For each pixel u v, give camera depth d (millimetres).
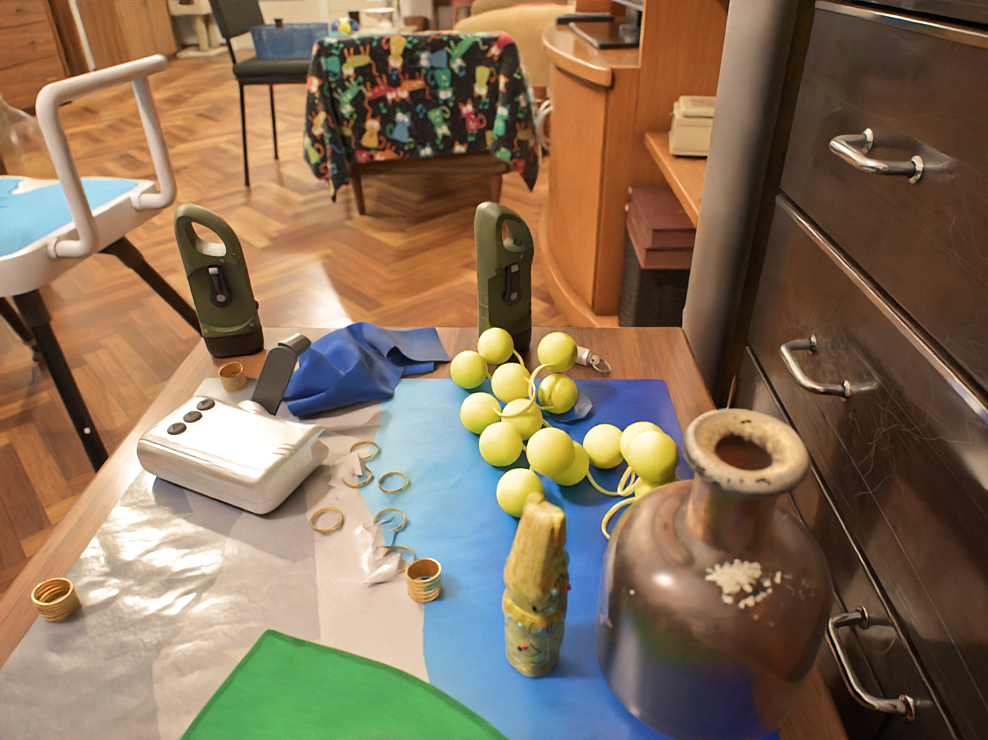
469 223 2411
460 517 417
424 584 355
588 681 322
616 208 1503
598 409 509
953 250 343
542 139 1919
